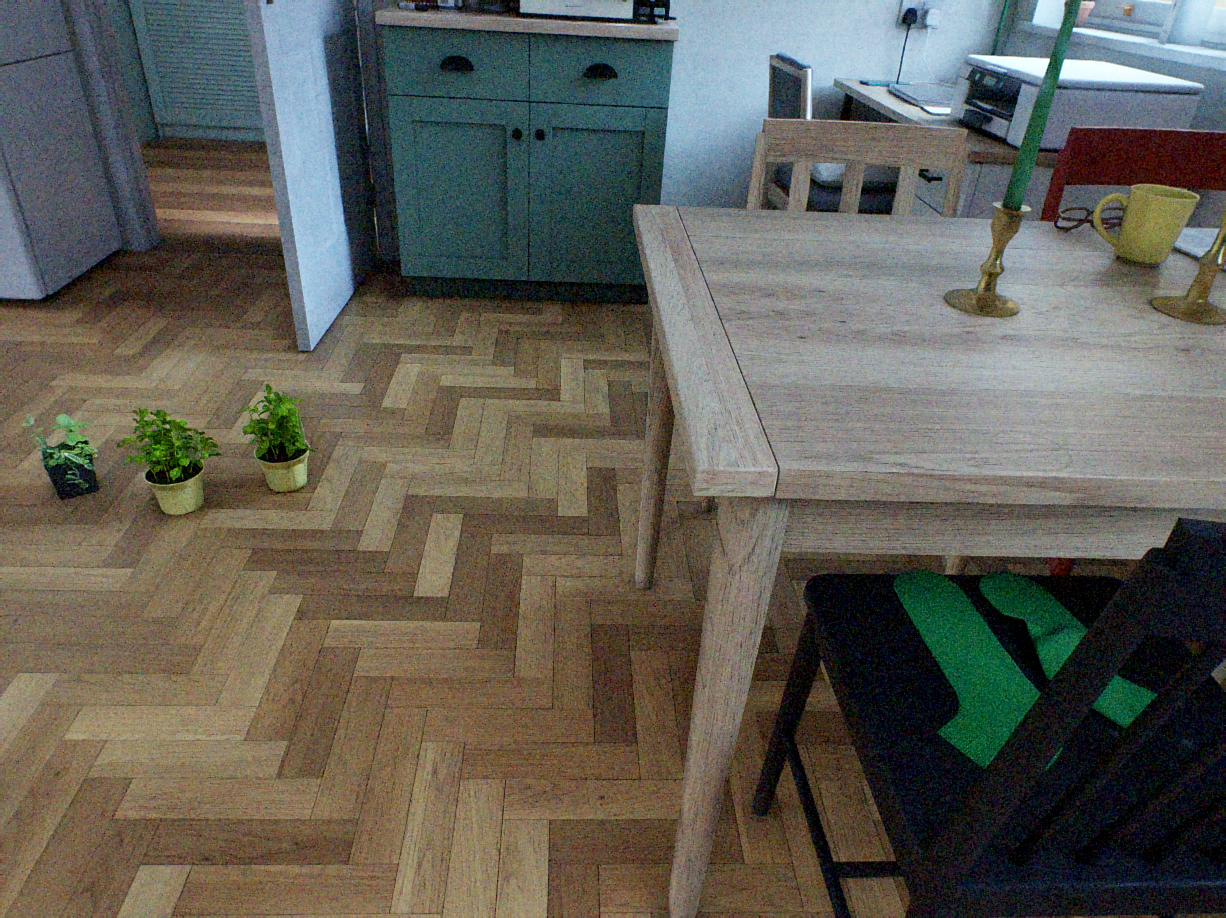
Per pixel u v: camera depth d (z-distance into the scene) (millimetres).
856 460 701
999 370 872
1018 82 1963
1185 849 738
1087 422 782
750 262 1133
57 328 2597
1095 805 772
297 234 2369
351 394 2331
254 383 2358
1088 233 1343
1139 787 792
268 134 2205
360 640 1530
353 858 1172
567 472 2048
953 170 1530
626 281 2925
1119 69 2096
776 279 1079
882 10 2885
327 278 2657
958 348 917
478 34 2501
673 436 2225
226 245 3334
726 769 943
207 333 2624
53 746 1304
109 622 1536
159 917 1090
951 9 2890
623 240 2855
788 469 684
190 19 4555
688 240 1203
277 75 2172
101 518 1798
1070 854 728
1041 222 1387
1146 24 2443
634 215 1331
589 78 2575
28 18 2593
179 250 3255
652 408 1465
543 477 2023
